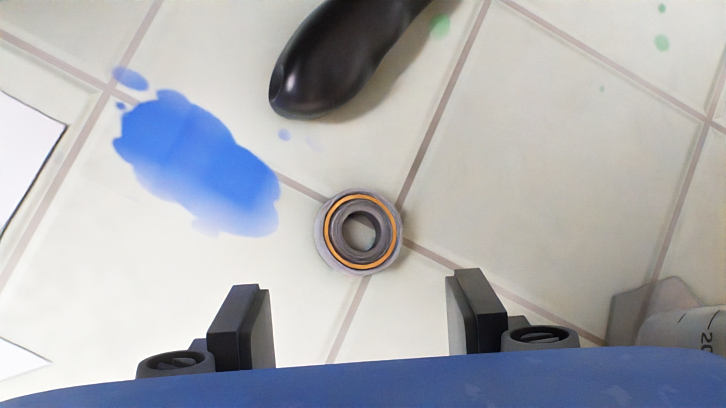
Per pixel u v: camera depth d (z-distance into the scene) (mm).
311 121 349
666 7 410
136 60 332
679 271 390
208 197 331
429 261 355
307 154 346
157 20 336
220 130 337
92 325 313
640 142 394
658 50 405
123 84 329
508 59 380
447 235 359
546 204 375
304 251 340
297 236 340
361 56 335
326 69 327
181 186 329
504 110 376
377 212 344
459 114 369
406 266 352
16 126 313
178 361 156
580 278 375
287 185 342
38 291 309
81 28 327
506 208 369
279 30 350
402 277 351
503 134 374
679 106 403
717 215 401
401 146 359
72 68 324
